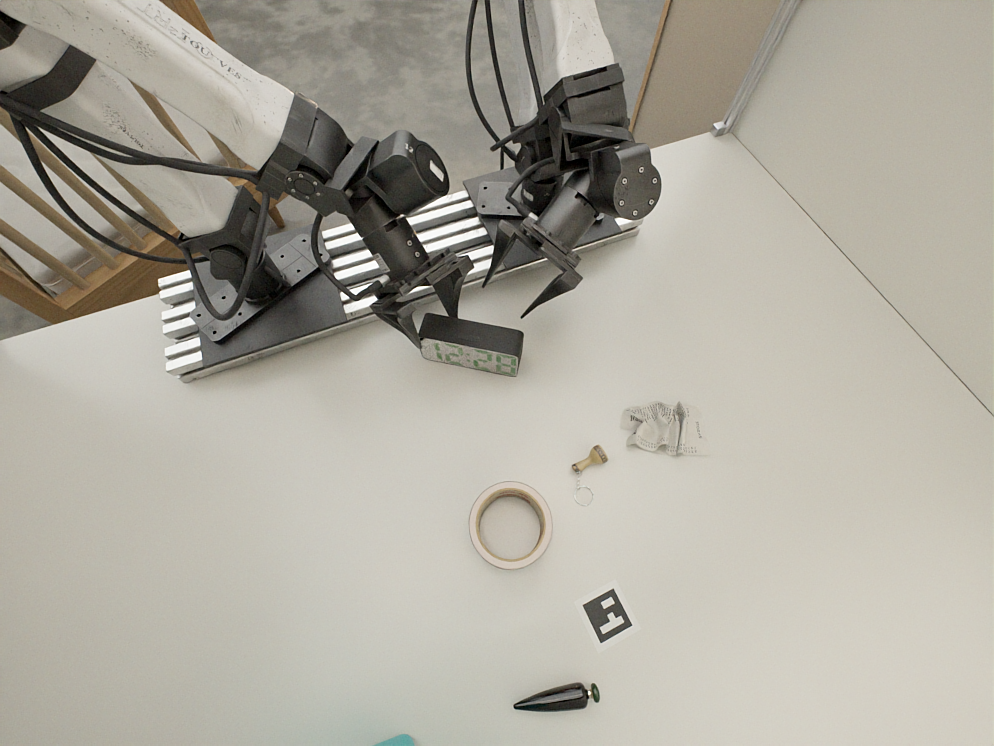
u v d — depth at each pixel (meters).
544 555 0.534
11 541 0.541
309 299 0.637
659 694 0.476
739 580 0.523
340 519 0.552
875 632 0.500
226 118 0.377
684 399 0.621
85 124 0.387
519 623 0.504
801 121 0.722
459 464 0.582
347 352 0.652
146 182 0.444
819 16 0.644
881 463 0.582
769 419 0.608
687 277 0.710
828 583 0.521
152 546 0.539
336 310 0.629
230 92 0.363
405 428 0.603
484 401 0.619
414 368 0.641
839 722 0.465
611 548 0.538
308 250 0.662
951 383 0.631
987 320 0.580
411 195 0.445
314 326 0.617
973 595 0.516
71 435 0.598
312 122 0.411
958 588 0.519
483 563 0.531
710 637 0.498
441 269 0.499
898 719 0.466
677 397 0.622
